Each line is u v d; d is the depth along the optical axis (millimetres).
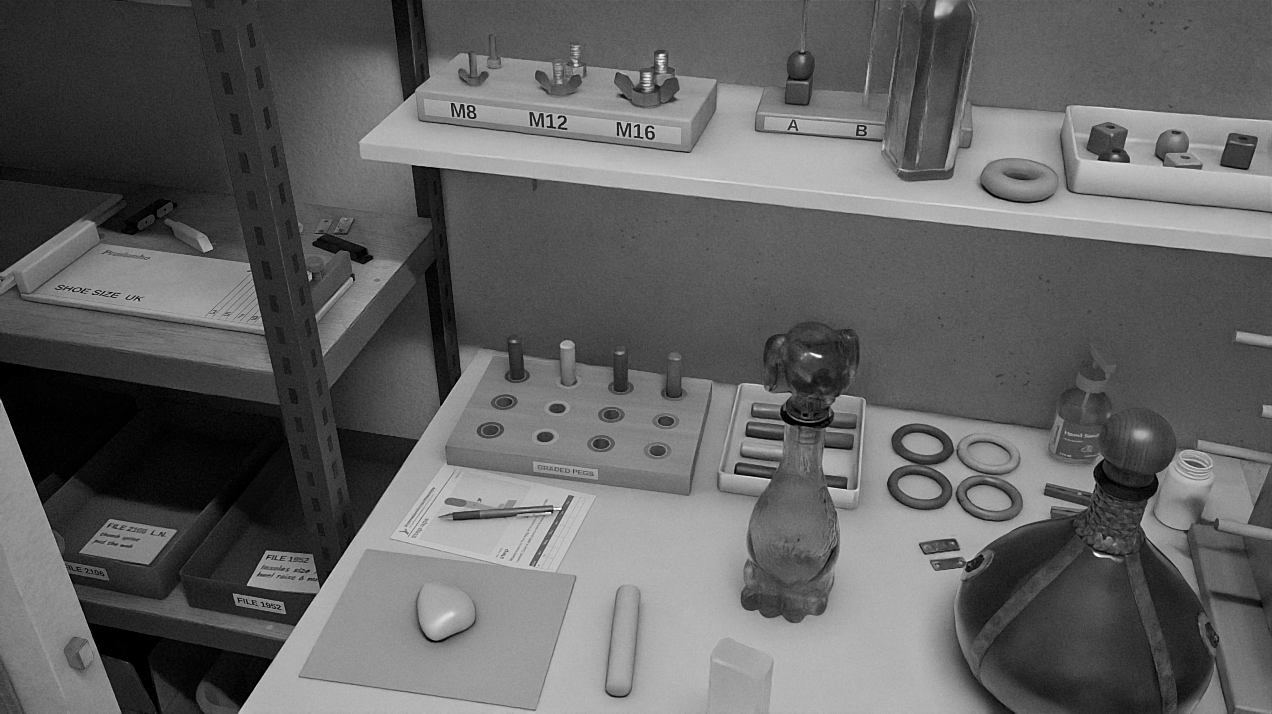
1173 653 993
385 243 1427
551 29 1323
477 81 1194
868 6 1223
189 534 1526
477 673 1119
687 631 1168
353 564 1247
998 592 1051
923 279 1383
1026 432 1447
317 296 1262
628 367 1565
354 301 1310
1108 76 1203
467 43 1359
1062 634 999
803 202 1081
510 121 1178
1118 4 1163
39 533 760
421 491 1349
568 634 1164
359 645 1149
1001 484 1348
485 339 1598
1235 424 1390
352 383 1706
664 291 1483
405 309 1604
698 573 1237
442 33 1360
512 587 1215
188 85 1487
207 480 1692
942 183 1085
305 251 1409
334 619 1177
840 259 1396
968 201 1053
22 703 827
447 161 1151
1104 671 984
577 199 1439
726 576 1233
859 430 1441
